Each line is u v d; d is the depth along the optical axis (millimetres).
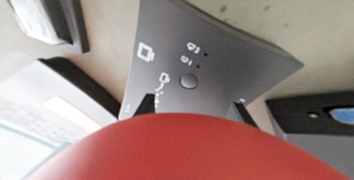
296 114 75
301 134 68
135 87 78
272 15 67
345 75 77
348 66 74
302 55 74
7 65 133
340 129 66
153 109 61
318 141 68
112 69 110
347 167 73
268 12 67
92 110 120
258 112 101
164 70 66
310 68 77
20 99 128
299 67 52
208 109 74
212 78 62
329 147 68
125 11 81
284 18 67
